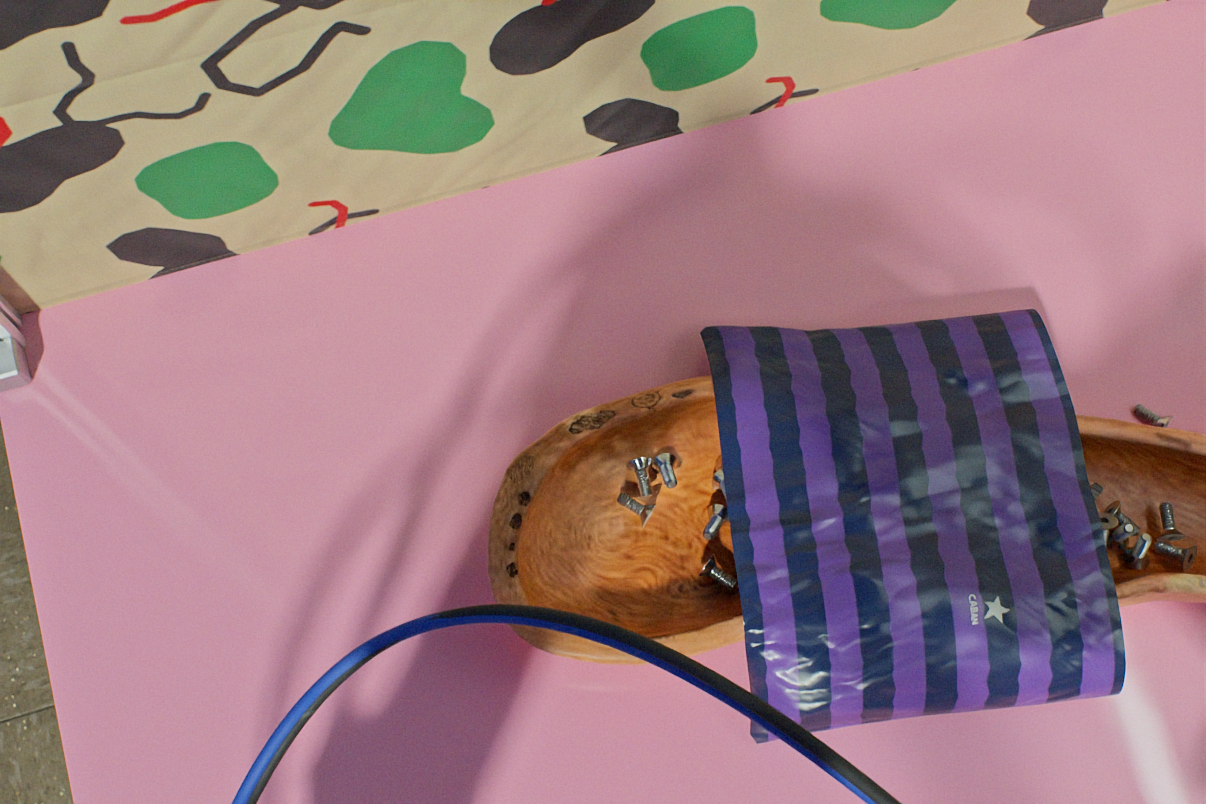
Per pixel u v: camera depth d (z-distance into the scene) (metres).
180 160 0.683
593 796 0.697
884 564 0.683
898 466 0.699
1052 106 0.811
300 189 0.739
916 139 0.805
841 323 0.771
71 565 0.731
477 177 0.782
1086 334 0.770
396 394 0.759
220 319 0.771
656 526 0.720
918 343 0.736
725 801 0.697
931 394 0.716
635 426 0.714
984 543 0.691
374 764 0.701
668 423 0.720
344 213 0.775
